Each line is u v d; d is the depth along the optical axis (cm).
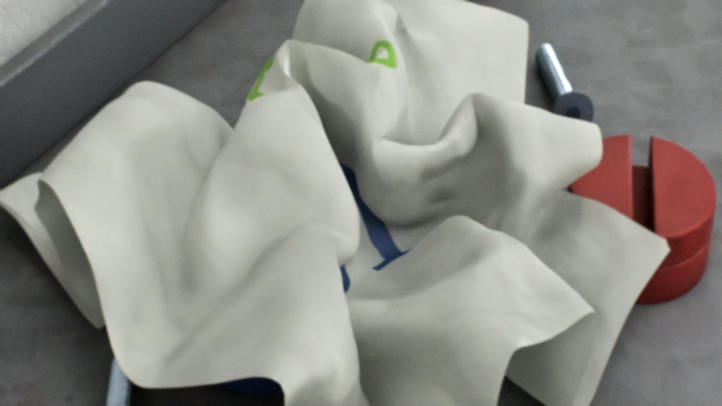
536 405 60.4
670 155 67.2
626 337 63.3
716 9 83.4
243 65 79.7
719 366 61.9
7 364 62.6
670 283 64.4
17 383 61.8
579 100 73.3
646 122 75.2
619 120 75.3
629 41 80.9
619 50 80.3
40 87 72.1
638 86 77.6
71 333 64.1
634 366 62.0
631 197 65.0
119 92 77.9
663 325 63.8
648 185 68.2
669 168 66.4
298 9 83.9
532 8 83.6
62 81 73.5
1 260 67.8
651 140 68.2
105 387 61.6
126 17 76.7
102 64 76.0
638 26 82.1
